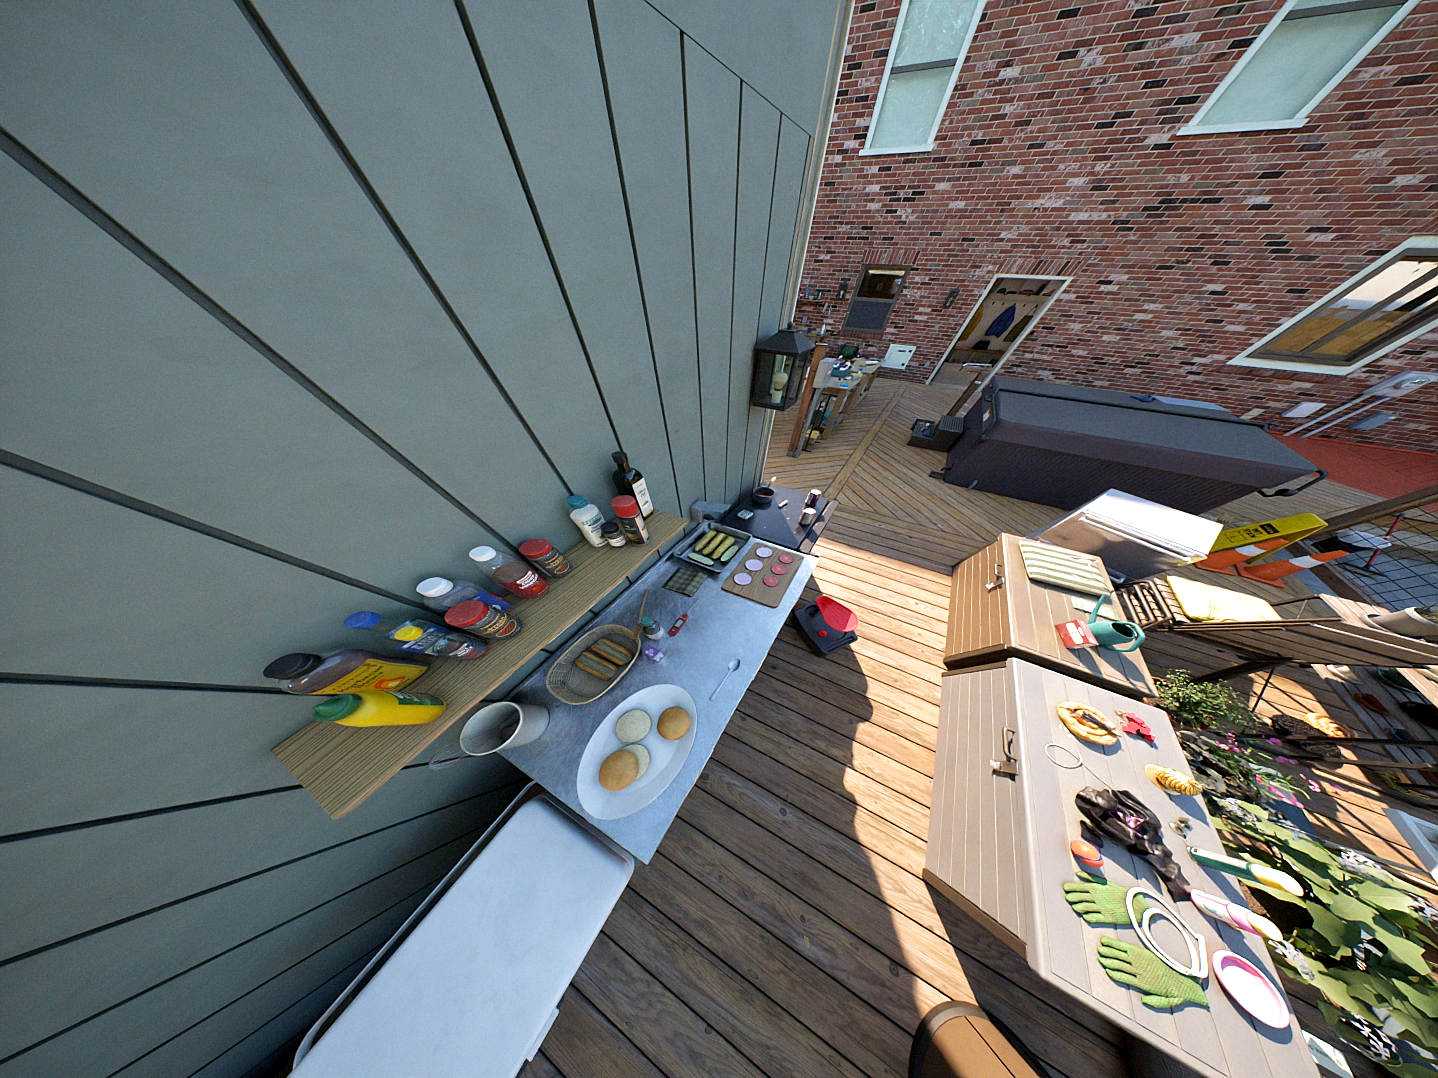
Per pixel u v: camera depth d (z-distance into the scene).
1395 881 0.863
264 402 0.307
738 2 0.483
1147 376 5.058
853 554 2.550
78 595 0.276
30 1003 0.384
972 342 7.596
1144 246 4.118
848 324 6.254
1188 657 1.945
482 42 0.307
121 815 0.375
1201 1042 0.688
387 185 0.303
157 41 0.203
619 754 0.784
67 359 0.227
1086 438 2.554
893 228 4.936
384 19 0.261
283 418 0.321
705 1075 0.895
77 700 0.303
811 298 6.055
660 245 0.581
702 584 1.264
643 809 0.741
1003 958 1.066
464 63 0.305
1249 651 1.560
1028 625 1.495
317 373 0.325
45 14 0.179
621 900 1.135
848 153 4.535
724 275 0.768
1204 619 1.498
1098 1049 0.945
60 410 0.234
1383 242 3.466
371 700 0.409
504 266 0.407
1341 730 1.622
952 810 1.238
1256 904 1.018
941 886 1.108
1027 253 4.574
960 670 1.669
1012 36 3.423
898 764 1.474
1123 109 3.484
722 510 1.235
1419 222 3.309
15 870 0.323
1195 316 4.392
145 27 0.199
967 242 4.733
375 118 0.280
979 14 3.416
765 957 1.051
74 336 0.225
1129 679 1.309
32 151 0.192
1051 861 0.893
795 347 1.020
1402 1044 0.919
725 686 0.962
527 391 0.512
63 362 0.227
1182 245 3.999
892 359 6.382
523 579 0.603
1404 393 4.121
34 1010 0.390
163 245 0.235
